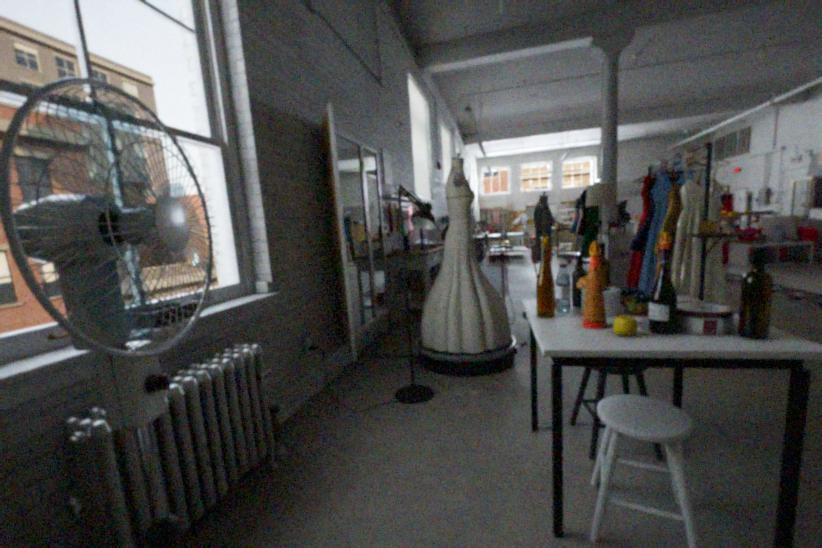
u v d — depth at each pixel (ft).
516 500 4.965
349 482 5.548
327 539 4.541
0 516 3.348
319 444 6.605
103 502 3.653
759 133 38.335
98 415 3.789
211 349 5.746
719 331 3.952
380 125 13.736
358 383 9.142
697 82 28.429
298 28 8.424
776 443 5.776
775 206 36.320
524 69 23.752
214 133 6.718
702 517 4.488
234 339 6.227
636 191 50.172
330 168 8.514
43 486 3.658
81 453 3.630
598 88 28.260
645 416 4.196
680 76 26.900
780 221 24.731
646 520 4.500
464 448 6.196
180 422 4.330
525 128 38.187
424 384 8.822
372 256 12.034
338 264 9.106
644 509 4.022
